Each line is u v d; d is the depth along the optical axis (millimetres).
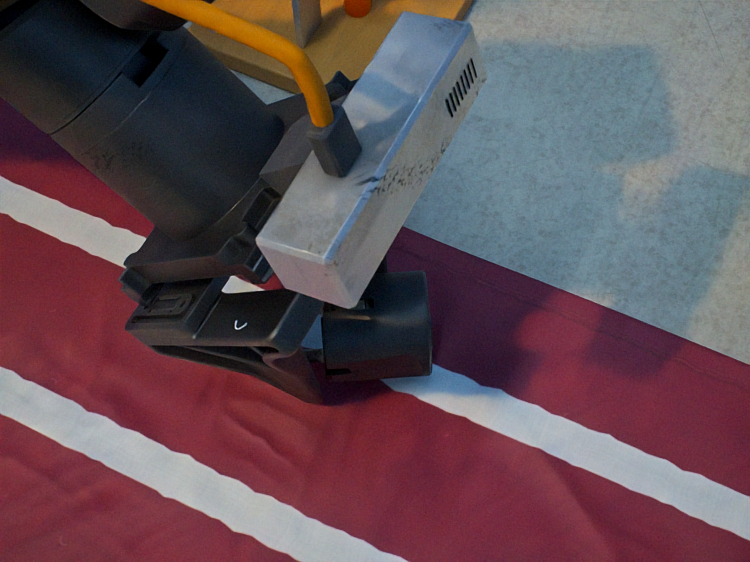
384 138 305
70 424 458
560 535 434
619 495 442
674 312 484
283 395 464
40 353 474
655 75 551
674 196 515
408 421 458
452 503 441
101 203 513
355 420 459
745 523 436
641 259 498
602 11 573
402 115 308
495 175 521
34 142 531
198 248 358
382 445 453
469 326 480
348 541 433
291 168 324
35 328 481
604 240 503
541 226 507
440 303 486
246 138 359
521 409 461
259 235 297
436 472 447
